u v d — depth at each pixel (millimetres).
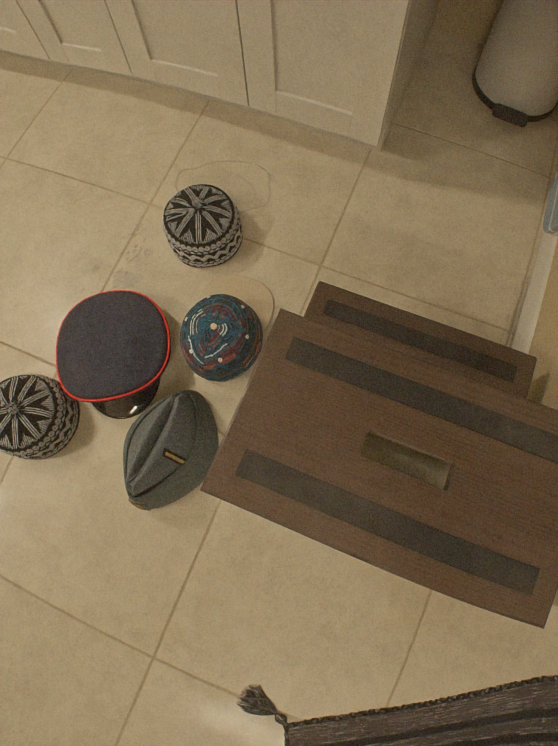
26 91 1278
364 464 510
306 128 1204
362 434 519
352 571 922
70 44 1099
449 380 533
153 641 894
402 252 1106
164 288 1095
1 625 902
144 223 1142
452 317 1060
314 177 1167
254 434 521
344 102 992
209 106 1234
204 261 1076
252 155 1188
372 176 1164
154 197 1163
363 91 936
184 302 1084
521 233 1113
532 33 961
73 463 991
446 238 1114
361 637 889
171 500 946
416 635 888
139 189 1169
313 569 925
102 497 971
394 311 813
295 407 528
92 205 1160
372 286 1085
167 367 1043
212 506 961
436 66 1261
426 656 876
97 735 844
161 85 1251
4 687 869
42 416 924
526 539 485
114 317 1004
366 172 1168
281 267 1103
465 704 843
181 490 932
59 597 918
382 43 810
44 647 890
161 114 1231
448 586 475
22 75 1298
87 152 1204
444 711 841
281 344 549
